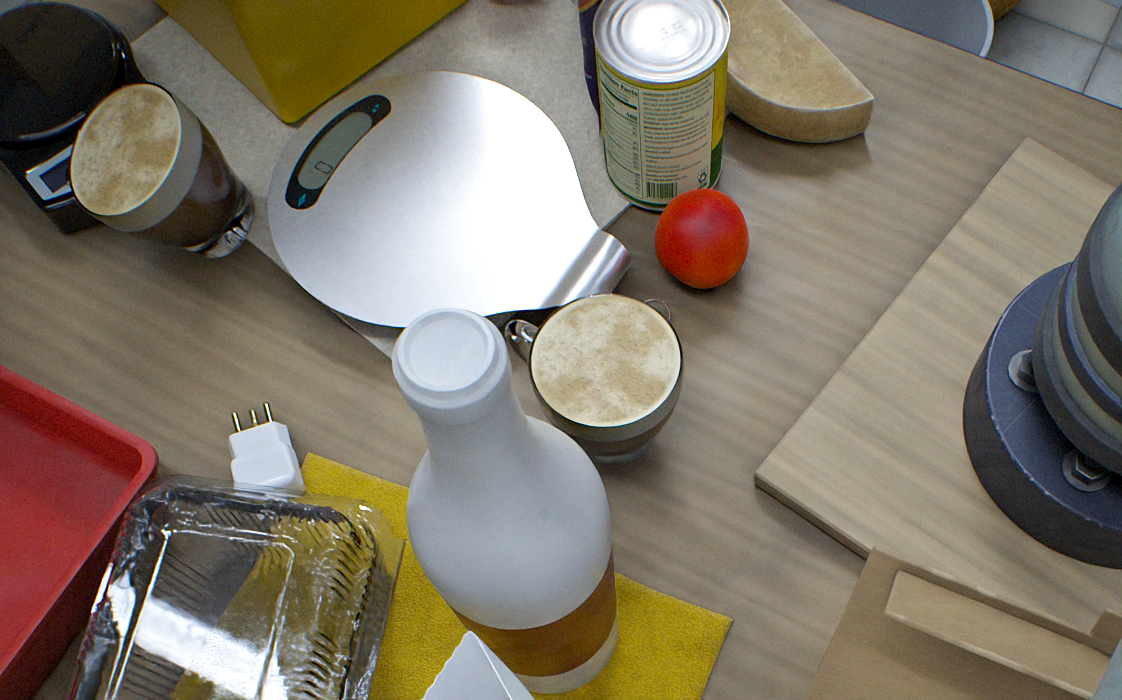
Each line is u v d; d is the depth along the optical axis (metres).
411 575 0.580
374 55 0.669
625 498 0.596
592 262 0.606
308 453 0.602
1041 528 0.559
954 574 0.567
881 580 0.389
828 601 0.578
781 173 0.663
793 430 0.593
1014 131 0.673
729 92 0.653
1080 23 1.850
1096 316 0.455
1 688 0.525
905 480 0.584
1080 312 0.477
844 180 0.662
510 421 0.328
